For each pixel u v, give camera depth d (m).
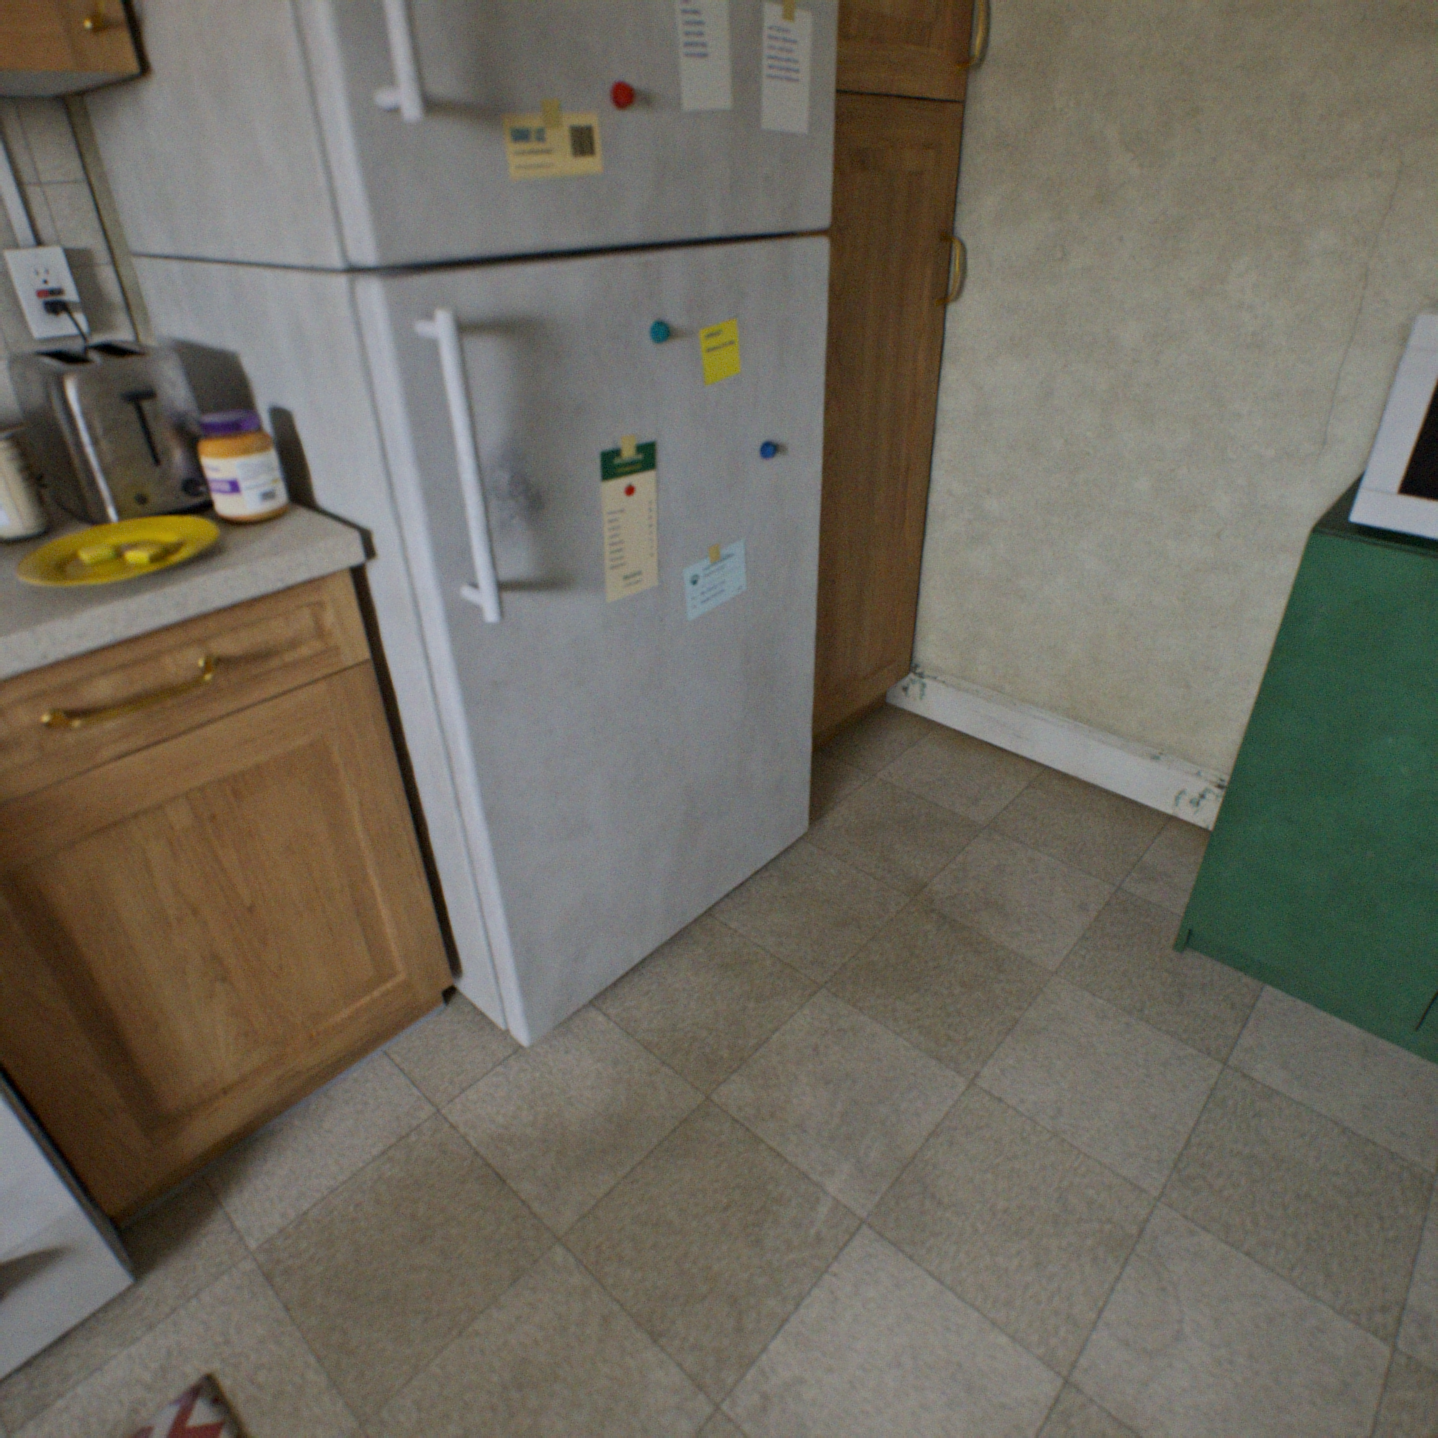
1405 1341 1.100
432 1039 1.533
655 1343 1.123
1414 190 1.351
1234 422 1.653
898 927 1.748
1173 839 1.962
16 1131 0.957
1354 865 1.376
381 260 0.869
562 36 0.925
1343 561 1.226
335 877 1.252
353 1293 1.177
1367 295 1.443
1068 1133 1.365
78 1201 1.052
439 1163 1.337
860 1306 1.158
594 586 1.228
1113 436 1.812
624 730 1.376
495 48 0.878
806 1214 1.265
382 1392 1.076
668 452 1.247
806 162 1.255
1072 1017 1.554
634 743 1.404
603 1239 1.238
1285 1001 1.573
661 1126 1.388
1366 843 1.351
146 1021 1.109
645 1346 1.121
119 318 1.322
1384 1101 1.396
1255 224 1.508
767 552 1.494
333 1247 1.229
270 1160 1.341
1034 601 2.080
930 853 1.936
